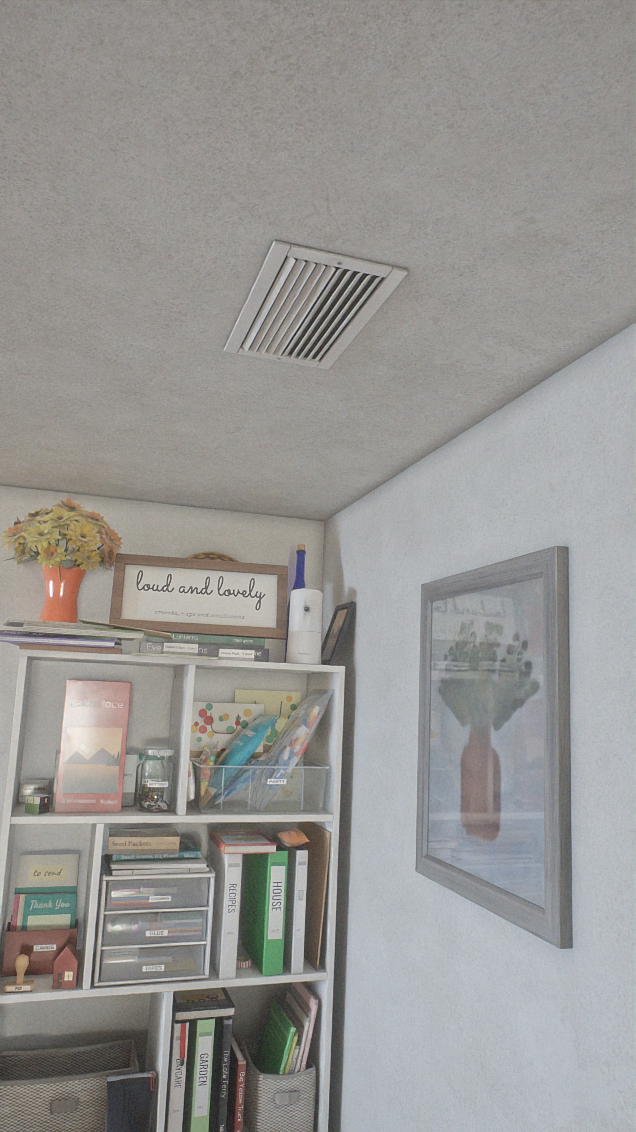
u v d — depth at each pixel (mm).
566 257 972
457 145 784
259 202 888
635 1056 998
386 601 1937
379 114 747
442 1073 1463
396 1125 1626
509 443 1436
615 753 1085
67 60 697
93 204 904
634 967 1013
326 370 1338
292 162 819
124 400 1517
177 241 972
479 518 1519
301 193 869
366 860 1910
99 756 1916
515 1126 1229
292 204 889
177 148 805
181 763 1930
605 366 1184
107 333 1233
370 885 1872
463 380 1356
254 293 1079
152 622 2059
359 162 815
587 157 793
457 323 1153
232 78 710
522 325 1151
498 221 905
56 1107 1783
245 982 1887
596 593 1156
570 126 752
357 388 1411
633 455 1105
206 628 2085
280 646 2393
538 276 1017
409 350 1248
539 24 641
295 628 2079
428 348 1239
